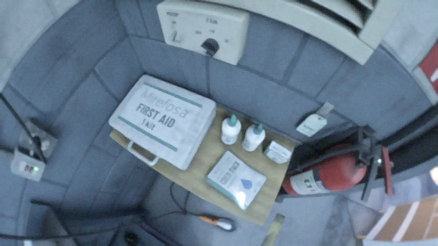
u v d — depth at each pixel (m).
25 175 0.201
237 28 0.224
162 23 0.281
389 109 0.197
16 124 0.178
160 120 0.455
